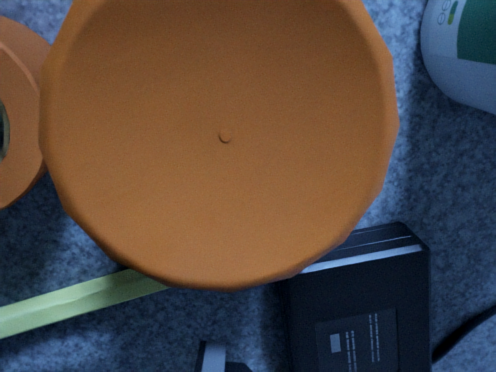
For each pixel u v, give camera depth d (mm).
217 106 81
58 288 205
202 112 82
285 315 199
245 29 78
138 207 86
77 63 77
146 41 77
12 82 138
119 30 76
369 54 81
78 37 75
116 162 83
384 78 82
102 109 80
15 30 154
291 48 80
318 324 195
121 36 76
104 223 86
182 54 78
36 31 170
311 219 91
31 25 170
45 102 78
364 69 82
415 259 189
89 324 213
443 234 217
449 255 221
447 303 231
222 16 77
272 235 91
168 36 77
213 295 215
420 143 201
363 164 88
